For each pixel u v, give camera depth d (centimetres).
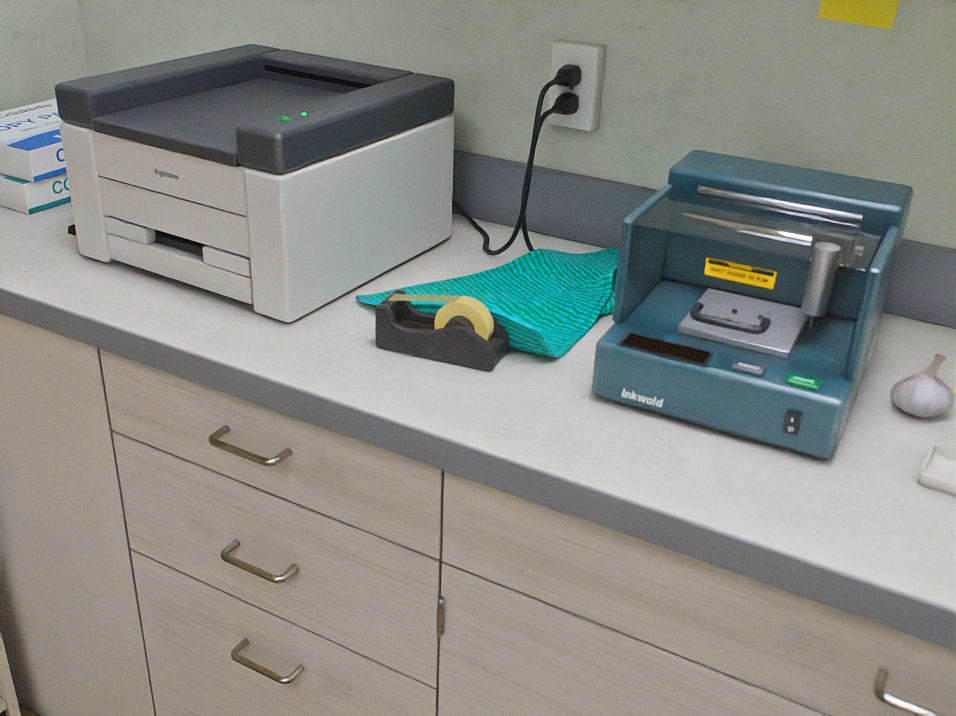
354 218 128.8
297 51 152.4
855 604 86.8
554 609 109.1
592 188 148.3
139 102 133.2
